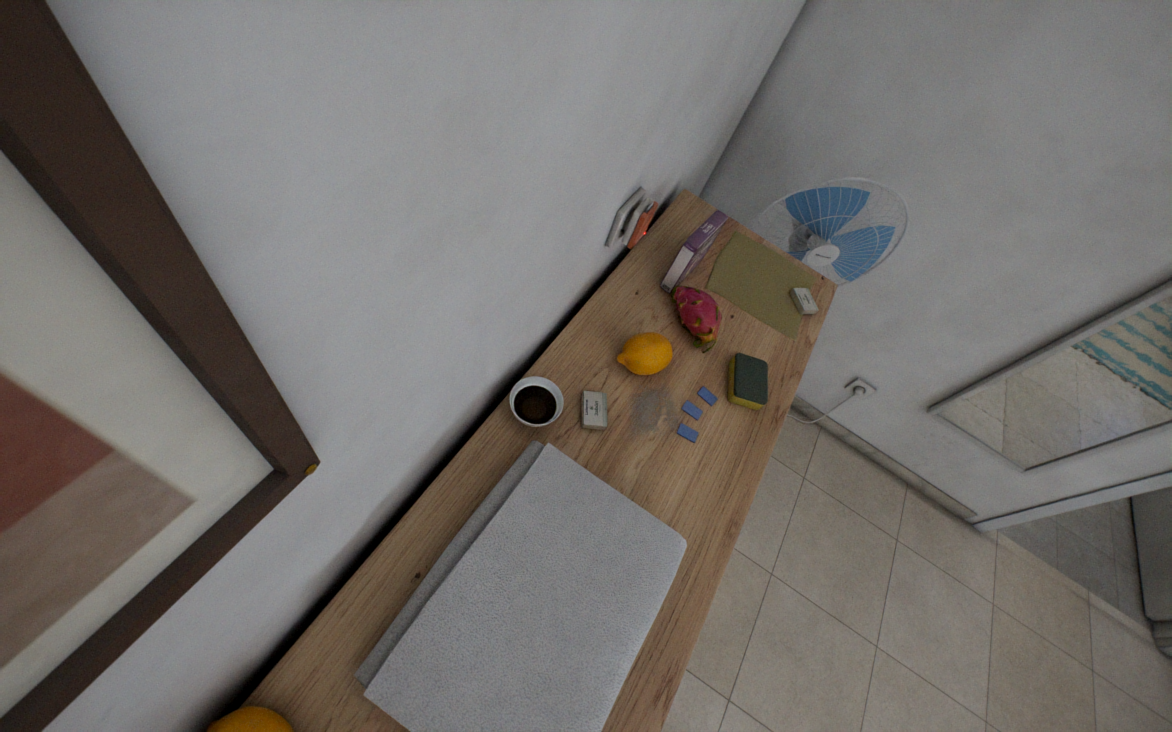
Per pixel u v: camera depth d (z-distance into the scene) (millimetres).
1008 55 1160
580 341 901
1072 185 1259
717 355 969
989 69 1192
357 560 673
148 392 216
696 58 683
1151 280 1308
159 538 280
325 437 387
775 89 1453
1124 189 1215
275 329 266
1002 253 1442
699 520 787
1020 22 1115
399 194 291
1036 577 2174
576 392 846
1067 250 1357
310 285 270
